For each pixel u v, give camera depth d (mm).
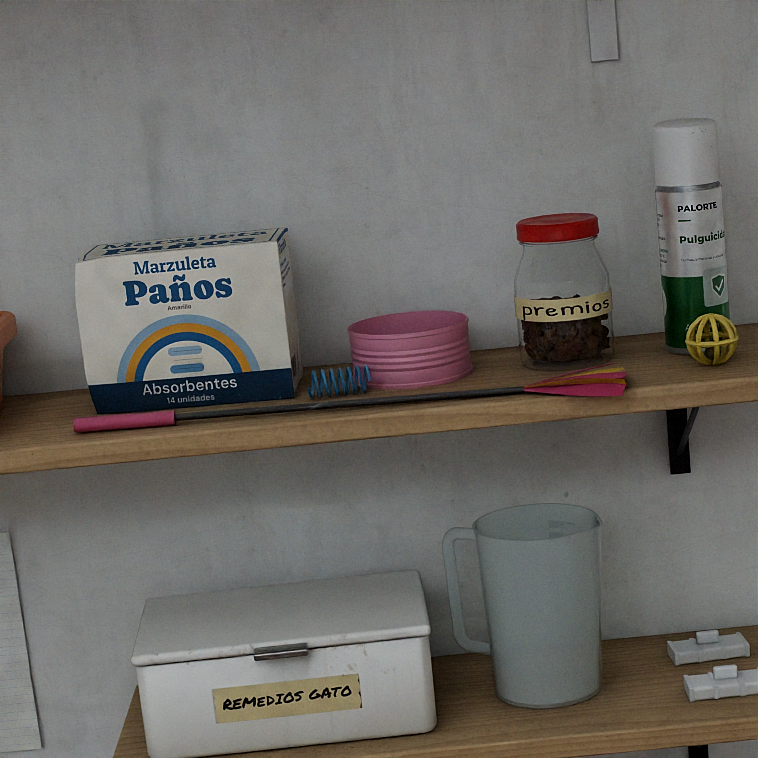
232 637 1522
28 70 1594
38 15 1585
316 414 1458
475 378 1529
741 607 1700
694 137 1495
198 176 1614
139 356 1517
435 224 1624
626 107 1604
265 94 1600
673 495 1677
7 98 1599
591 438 1666
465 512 1679
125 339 1515
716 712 1512
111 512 1677
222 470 1670
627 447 1668
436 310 1598
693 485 1675
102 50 1591
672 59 1596
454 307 1640
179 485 1672
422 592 1590
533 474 1672
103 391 1527
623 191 1619
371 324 1595
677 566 1691
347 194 1618
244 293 1503
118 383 1524
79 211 1620
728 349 1476
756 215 1625
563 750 1498
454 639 1704
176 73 1596
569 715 1537
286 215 1622
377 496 1676
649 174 1616
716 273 1521
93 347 1519
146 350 1516
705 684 1541
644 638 1692
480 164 1614
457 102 1602
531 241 1513
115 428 1467
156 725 1514
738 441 1667
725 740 1497
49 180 1614
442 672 1660
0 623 1694
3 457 1444
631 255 1631
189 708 1512
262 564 1688
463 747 1498
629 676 1607
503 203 1621
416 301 1639
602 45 1588
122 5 1583
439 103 1603
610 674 1615
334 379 1501
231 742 1520
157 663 1502
